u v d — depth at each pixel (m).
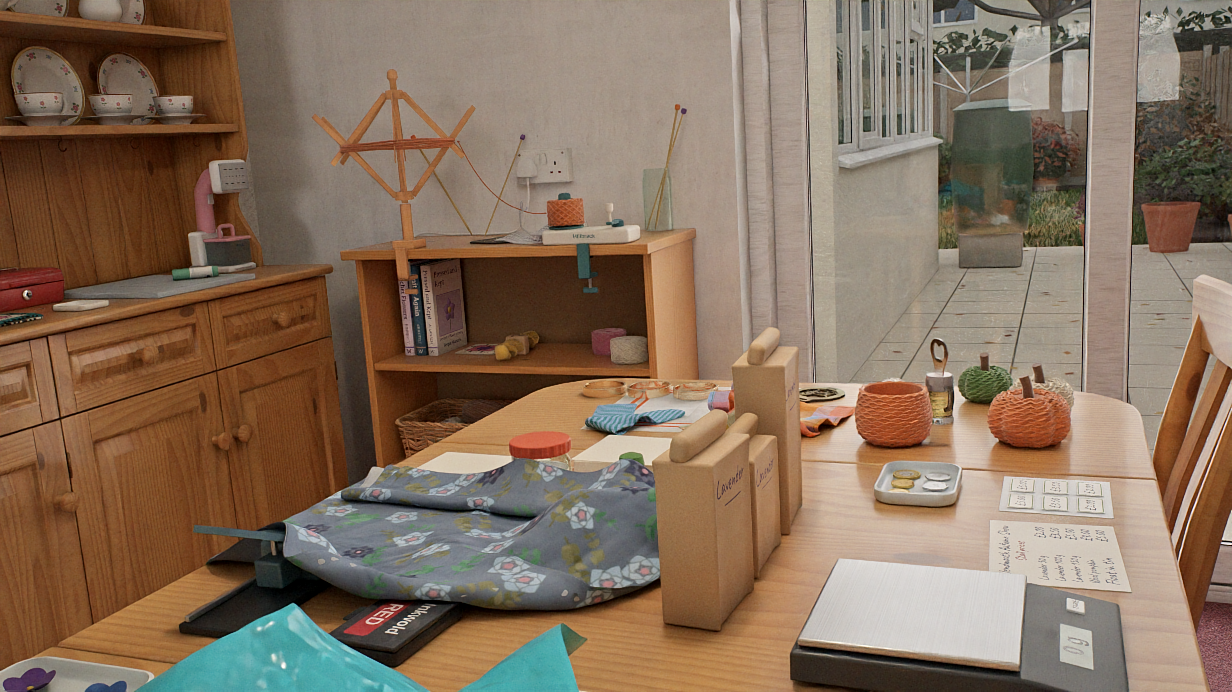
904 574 0.848
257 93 3.124
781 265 2.819
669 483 0.836
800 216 2.776
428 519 1.136
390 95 2.557
